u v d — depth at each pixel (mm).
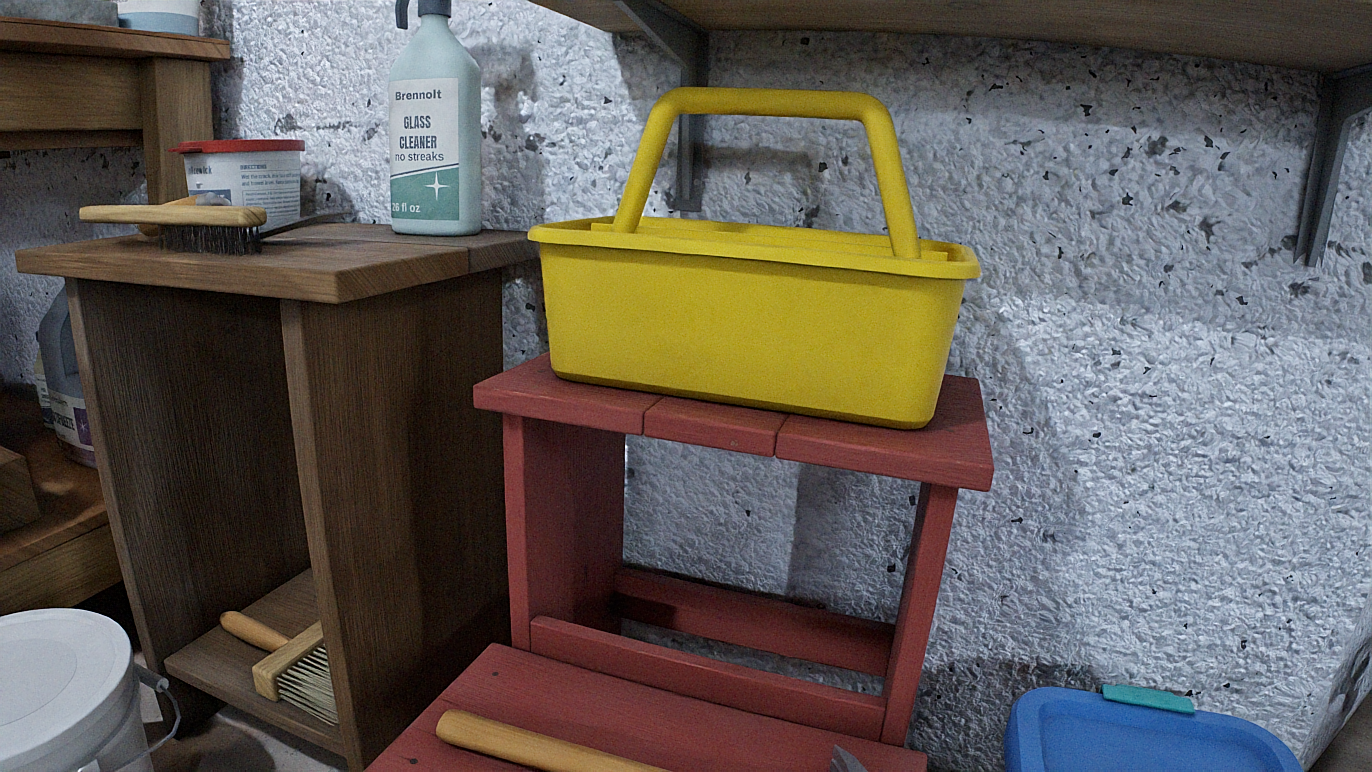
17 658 600
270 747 843
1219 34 481
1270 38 462
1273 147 572
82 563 866
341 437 617
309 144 915
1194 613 702
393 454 688
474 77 704
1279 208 583
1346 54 457
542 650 675
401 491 706
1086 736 632
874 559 809
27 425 1164
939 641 814
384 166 886
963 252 579
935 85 663
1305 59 500
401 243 685
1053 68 621
